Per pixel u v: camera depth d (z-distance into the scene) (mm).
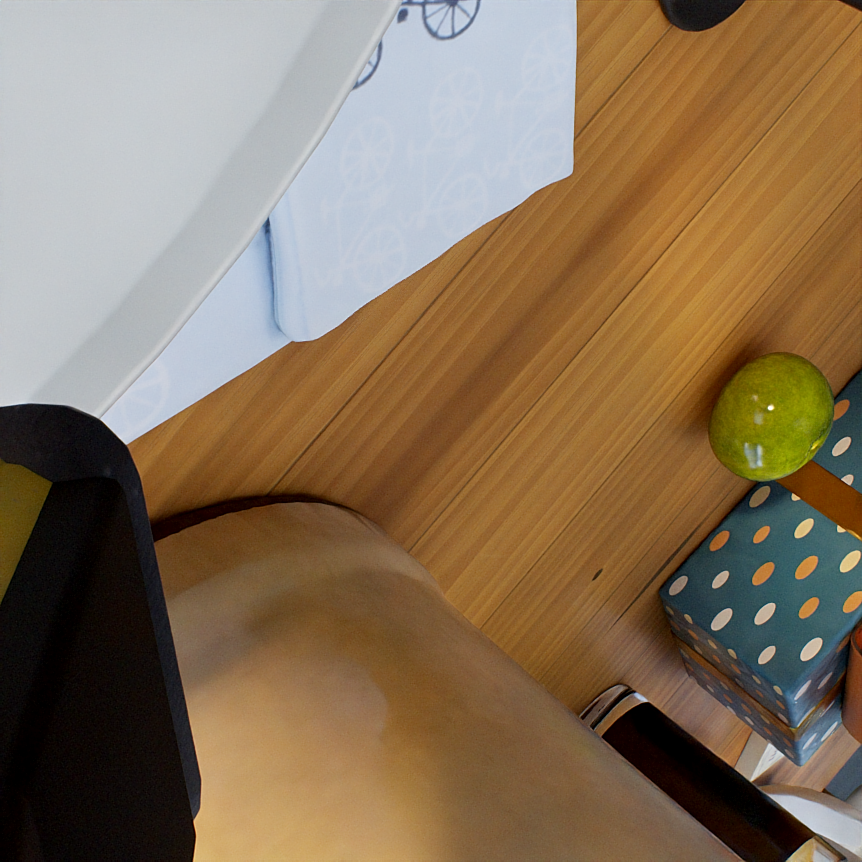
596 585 650
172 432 376
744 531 711
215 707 348
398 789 336
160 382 344
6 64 151
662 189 486
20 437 56
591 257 478
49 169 163
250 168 181
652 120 456
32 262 169
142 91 166
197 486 397
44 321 176
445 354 448
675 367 575
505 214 427
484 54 353
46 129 160
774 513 711
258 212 182
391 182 356
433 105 352
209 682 353
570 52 371
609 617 685
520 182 391
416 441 466
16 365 177
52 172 164
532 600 608
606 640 700
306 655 364
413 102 347
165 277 182
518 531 559
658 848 347
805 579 691
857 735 753
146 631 57
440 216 376
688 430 622
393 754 344
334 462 439
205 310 341
